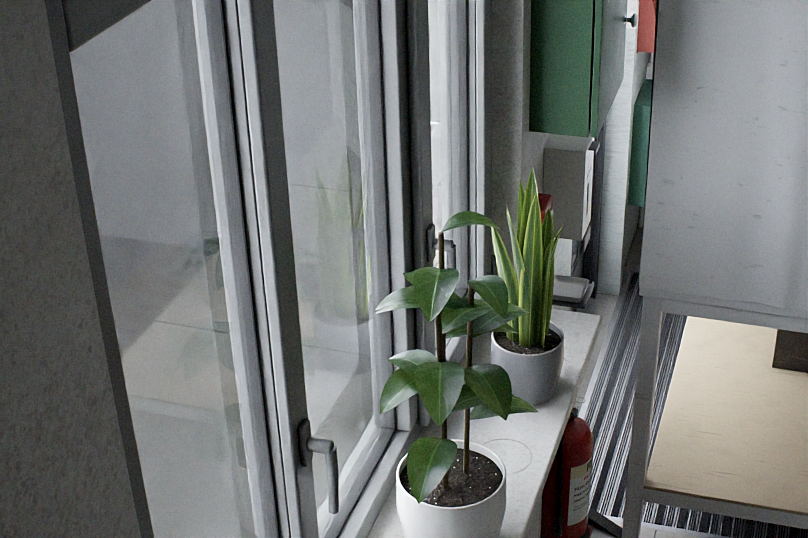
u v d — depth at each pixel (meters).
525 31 2.536
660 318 3.154
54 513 1.035
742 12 2.665
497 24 2.525
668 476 3.448
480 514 2.036
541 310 2.467
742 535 3.562
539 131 2.692
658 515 3.651
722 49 2.720
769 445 3.546
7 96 0.895
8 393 0.948
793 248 2.902
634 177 4.549
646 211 2.985
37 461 1.000
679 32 2.740
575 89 2.616
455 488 2.077
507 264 2.420
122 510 1.152
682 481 3.426
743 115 2.782
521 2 2.484
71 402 1.040
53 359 1.005
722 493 3.374
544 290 2.439
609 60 2.686
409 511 2.060
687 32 2.733
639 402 3.287
